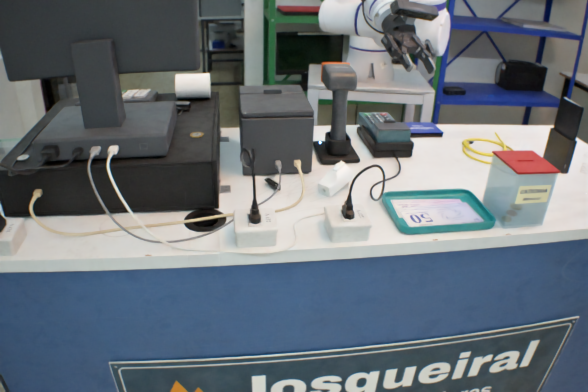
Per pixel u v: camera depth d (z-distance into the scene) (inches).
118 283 28.98
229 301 30.76
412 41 42.06
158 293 29.74
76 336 30.81
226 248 29.05
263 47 101.85
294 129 36.32
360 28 49.97
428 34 58.94
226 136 45.38
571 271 34.00
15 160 30.37
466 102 98.76
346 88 38.27
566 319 36.50
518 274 33.18
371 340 34.38
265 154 37.05
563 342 38.08
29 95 100.73
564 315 36.59
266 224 29.18
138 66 30.66
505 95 104.04
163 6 28.32
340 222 29.57
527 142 46.61
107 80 29.54
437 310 33.76
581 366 41.25
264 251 28.67
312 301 31.65
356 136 46.15
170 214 32.42
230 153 41.81
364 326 33.52
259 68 105.40
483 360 37.30
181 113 38.94
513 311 35.18
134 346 31.84
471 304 33.99
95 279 28.62
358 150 43.07
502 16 105.49
